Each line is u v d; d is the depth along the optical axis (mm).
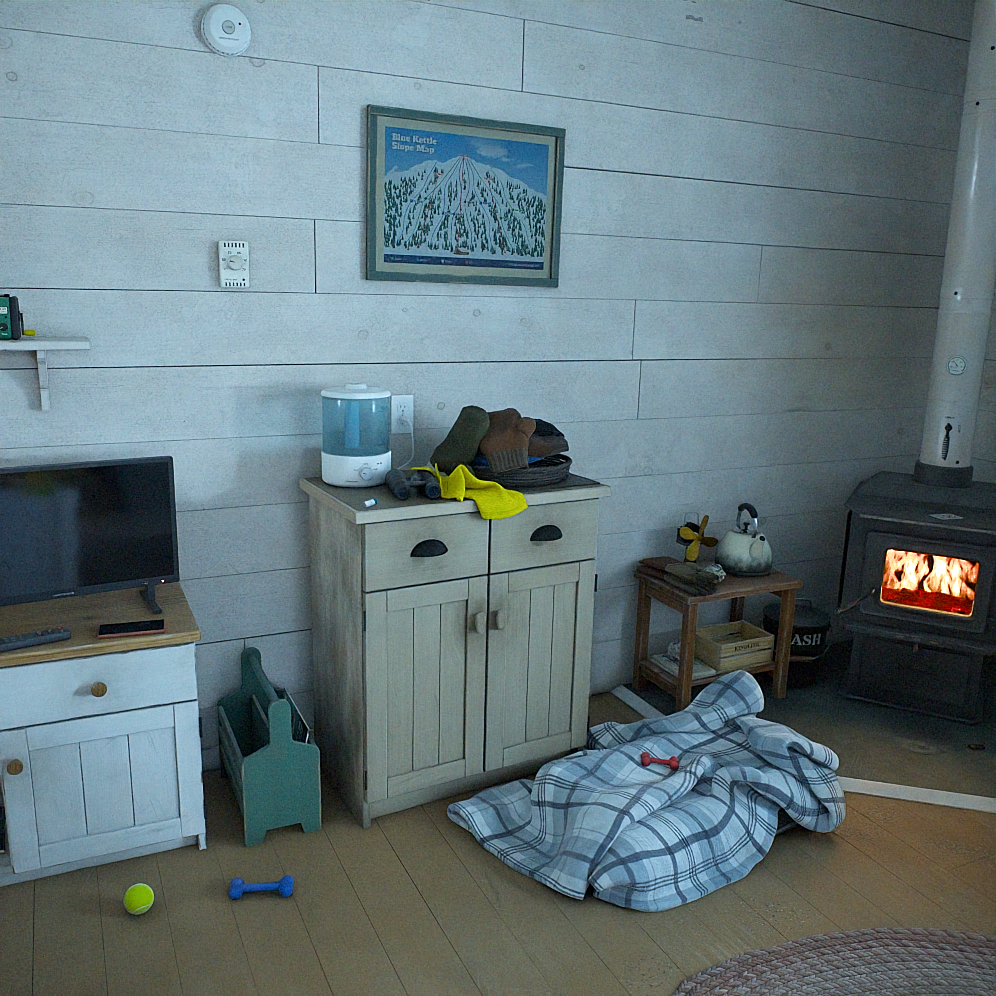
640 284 2975
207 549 2546
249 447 2537
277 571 2647
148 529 2274
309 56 2387
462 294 2714
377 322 2621
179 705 2177
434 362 2744
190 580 2542
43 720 2047
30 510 2122
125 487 2225
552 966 1933
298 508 2635
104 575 2240
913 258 3485
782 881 2234
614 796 2274
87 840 2148
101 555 2227
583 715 2687
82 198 2229
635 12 2765
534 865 2253
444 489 2396
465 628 2426
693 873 2199
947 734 2965
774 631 3293
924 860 2327
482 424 2441
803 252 3244
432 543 2300
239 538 2579
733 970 1920
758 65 2995
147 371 2379
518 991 1860
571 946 1994
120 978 1861
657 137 2889
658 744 2566
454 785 2572
